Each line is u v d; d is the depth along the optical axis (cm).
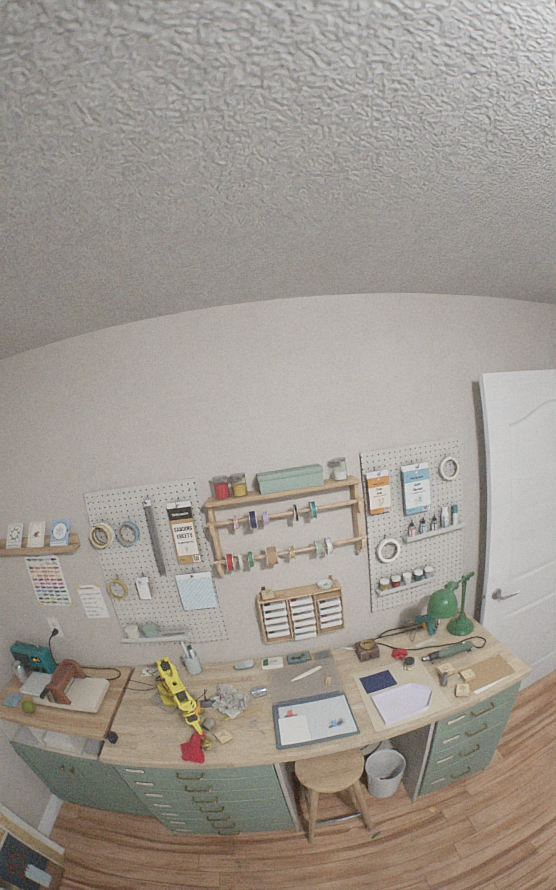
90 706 99.4
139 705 108.3
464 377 141.0
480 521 147.7
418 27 15.5
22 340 107.7
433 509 141.7
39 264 62.8
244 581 138.6
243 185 55.0
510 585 136.3
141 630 133.7
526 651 142.7
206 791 79.0
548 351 145.4
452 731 89.8
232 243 79.7
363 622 145.8
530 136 31.9
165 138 37.2
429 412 140.4
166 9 12.3
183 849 78.3
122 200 50.9
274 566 139.2
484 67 19.6
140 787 80.1
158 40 17.2
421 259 98.6
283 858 75.1
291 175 53.4
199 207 60.3
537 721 116.3
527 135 31.9
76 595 132.0
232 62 23.8
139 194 50.6
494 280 115.7
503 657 103.1
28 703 91.2
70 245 60.3
